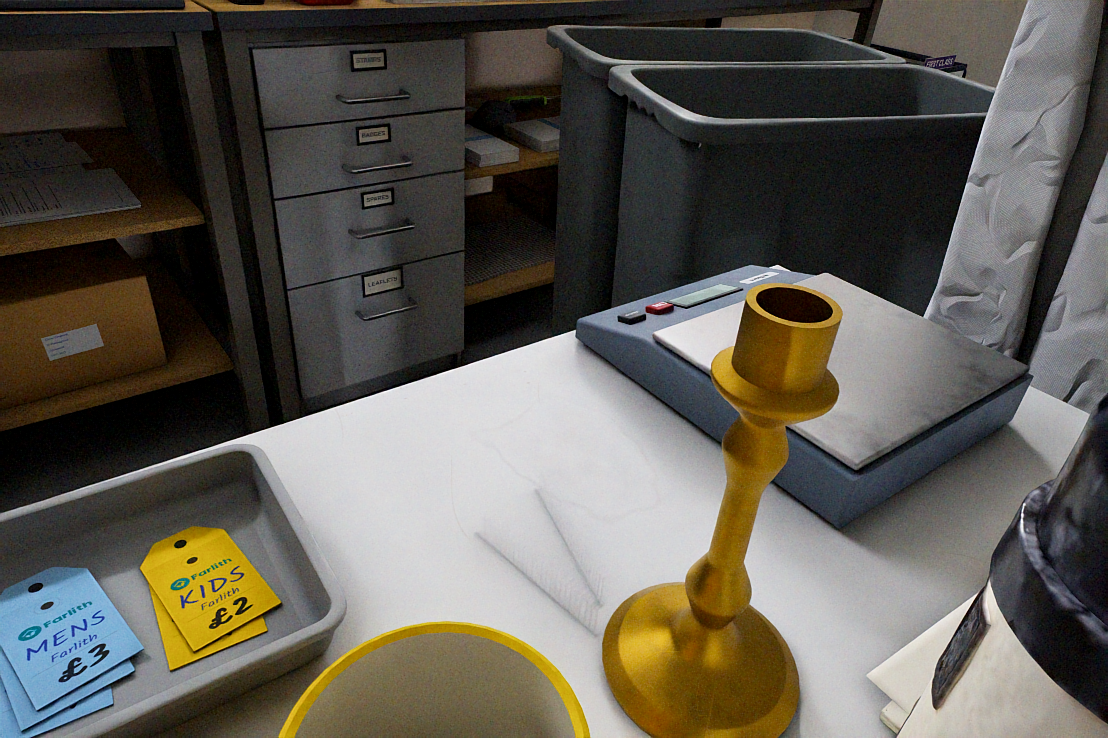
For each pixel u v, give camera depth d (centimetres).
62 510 35.9
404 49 146.0
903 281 103.9
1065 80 54.2
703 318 51.3
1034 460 48.1
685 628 32.1
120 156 163.3
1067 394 59.9
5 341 136.2
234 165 158.5
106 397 147.1
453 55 152.5
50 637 32.2
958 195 98.5
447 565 37.6
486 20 153.2
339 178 150.3
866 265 100.0
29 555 35.6
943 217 99.8
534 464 44.4
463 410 48.3
